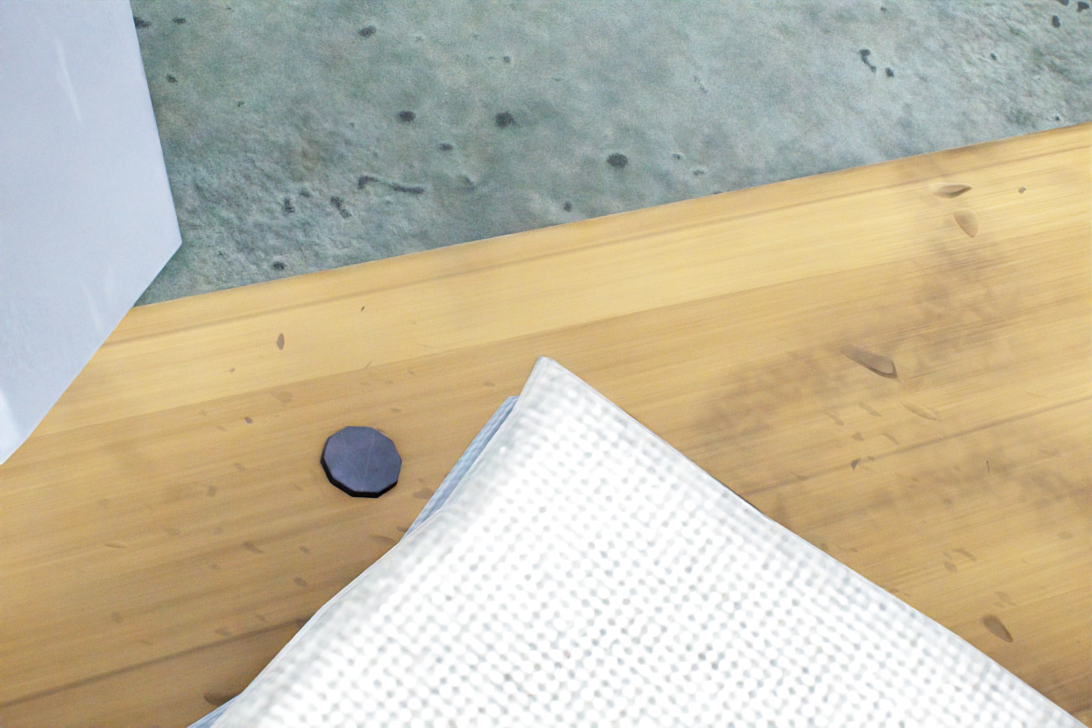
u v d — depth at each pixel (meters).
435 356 0.267
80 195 0.106
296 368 0.259
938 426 0.288
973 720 0.206
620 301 0.283
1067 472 0.291
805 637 0.206
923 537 0.276
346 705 0.186
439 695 0.189
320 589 0.243
